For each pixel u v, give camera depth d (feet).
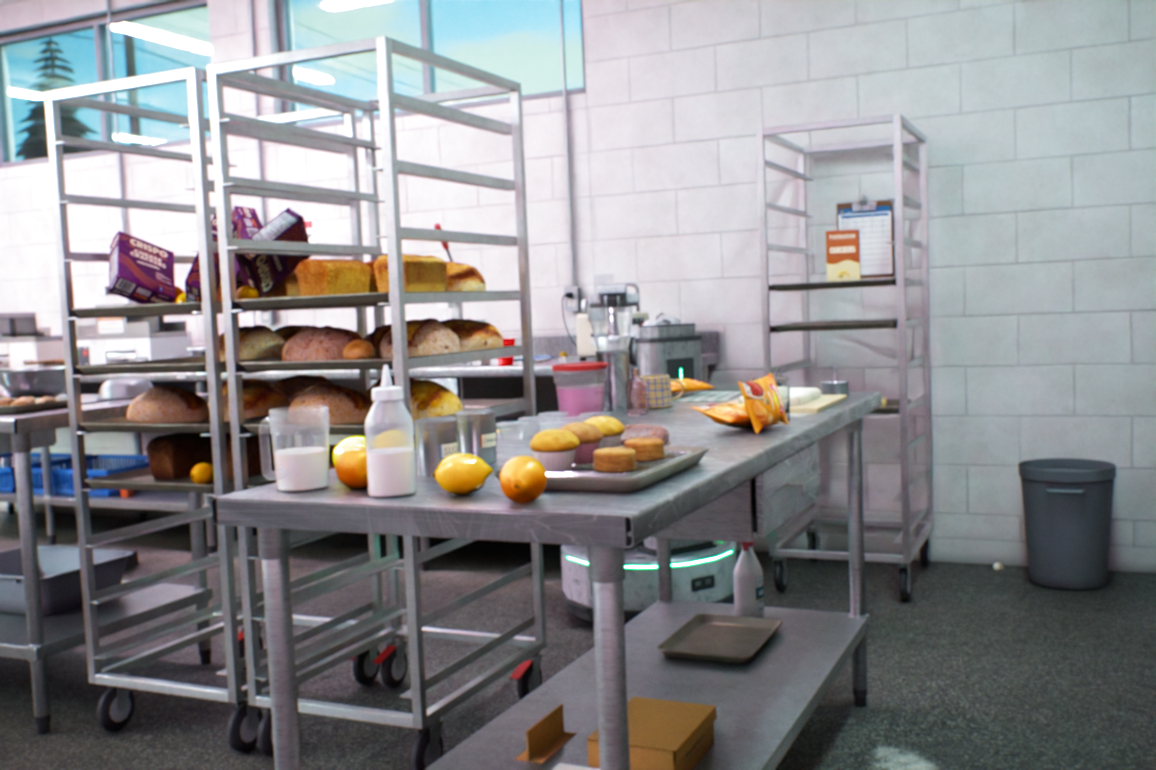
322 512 5.302
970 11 14.610
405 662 11.203
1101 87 14.053
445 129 17.990
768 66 15.760
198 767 9.333
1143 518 14.263
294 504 5.367
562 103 17.108
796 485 7.150
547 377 17.603
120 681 9.949
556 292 17.416
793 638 9.470
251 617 9.262
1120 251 14.118
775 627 9.528
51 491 19.158
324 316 19.279
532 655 10.333
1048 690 10.283
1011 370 14.768
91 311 9.751
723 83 16.047
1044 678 10.602
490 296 9.833
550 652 12.039
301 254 10.349
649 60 16.476
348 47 8.405
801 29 15.528
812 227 15.692
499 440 7.492
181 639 11.085
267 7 19.235
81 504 9.967
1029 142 14.449
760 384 7.378
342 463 5.588
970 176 14.778
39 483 20.076
